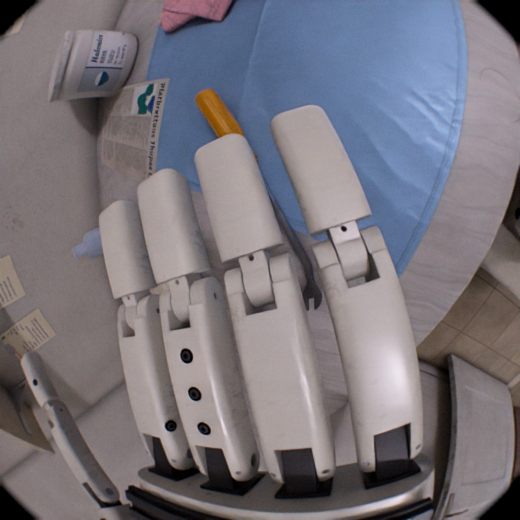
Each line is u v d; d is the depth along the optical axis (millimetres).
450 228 103
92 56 112
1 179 142
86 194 336
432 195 103
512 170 54
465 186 86
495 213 76
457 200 93
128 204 55
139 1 104
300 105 123
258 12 89
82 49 92
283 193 162
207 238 230
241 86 135
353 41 78
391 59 73
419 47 55
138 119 210
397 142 102
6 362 195
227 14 98
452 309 769
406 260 131
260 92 132
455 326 779
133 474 356
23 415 174
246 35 107
